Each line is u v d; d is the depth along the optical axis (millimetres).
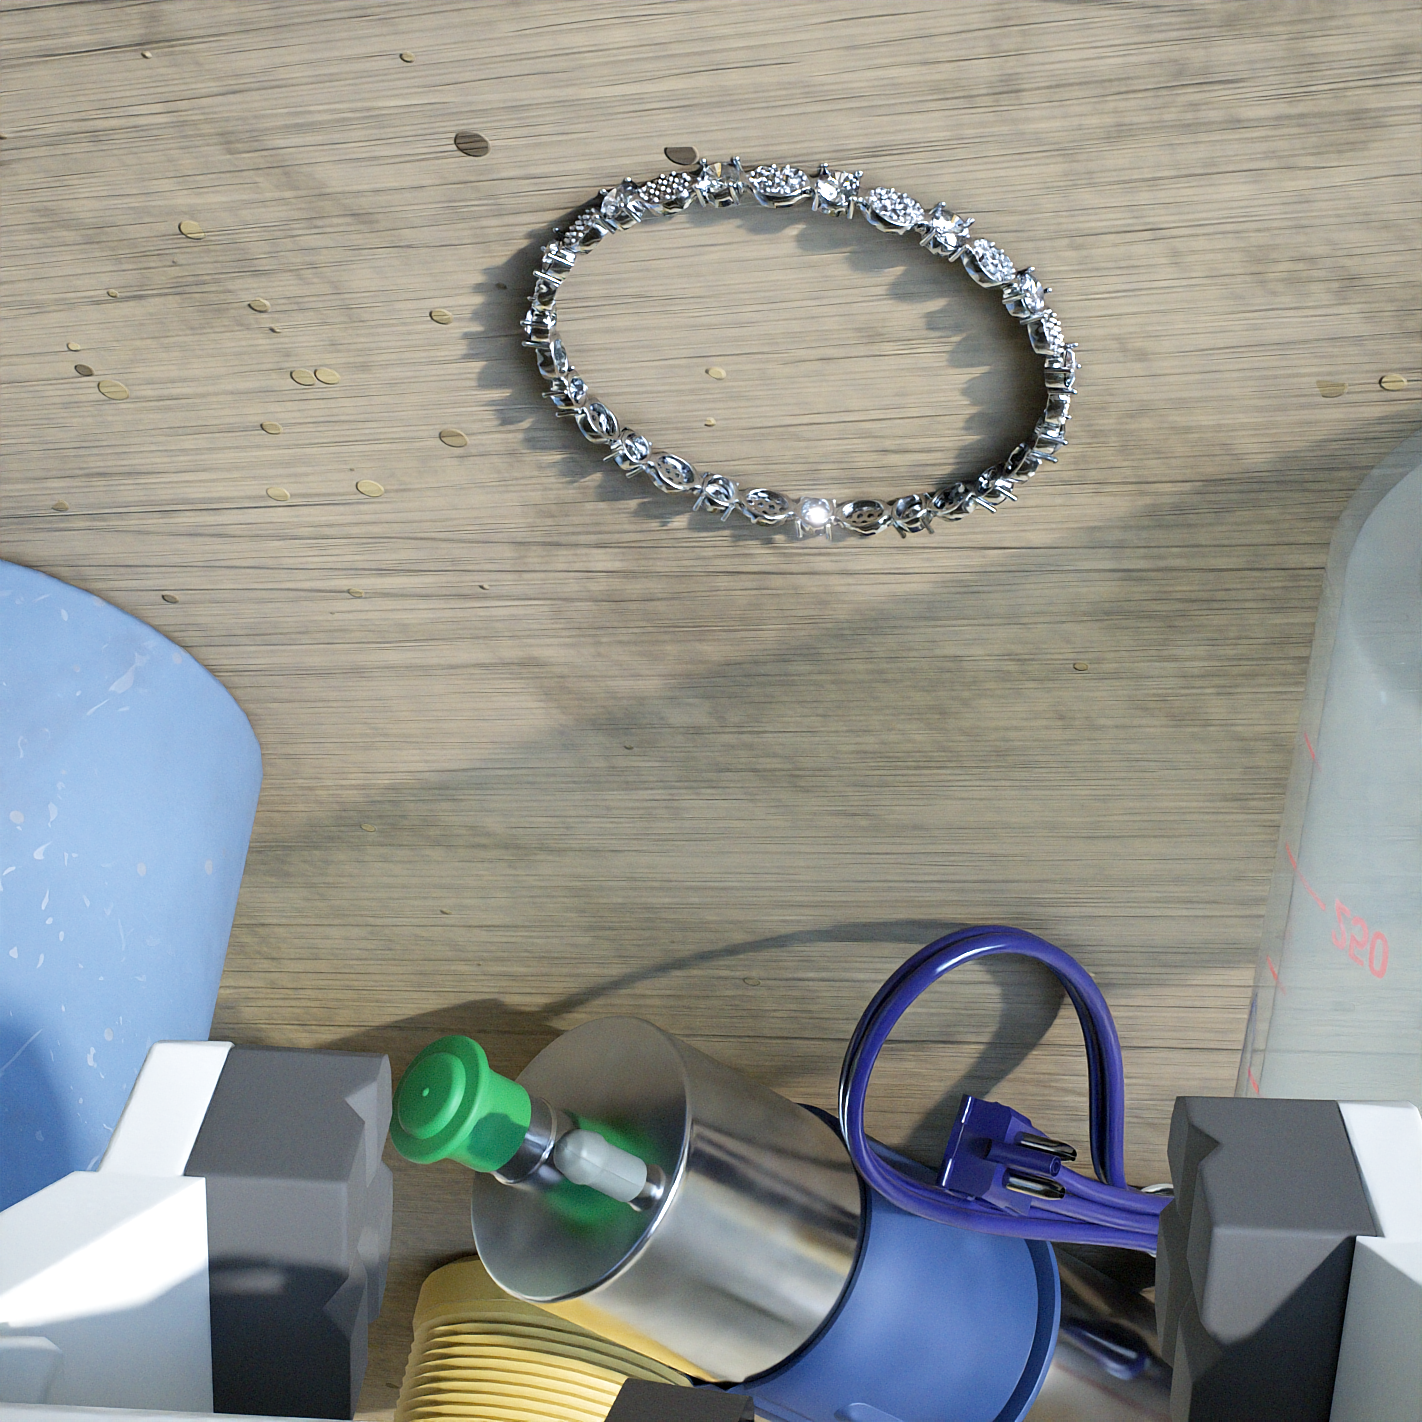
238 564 405
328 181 330
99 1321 155
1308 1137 170
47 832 394
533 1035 523
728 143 312
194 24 312
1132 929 445
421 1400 613
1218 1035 470
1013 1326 503
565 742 430
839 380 343
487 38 305
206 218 340
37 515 404
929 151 307
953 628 384
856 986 480
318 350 358
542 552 387
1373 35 281
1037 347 324
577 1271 455
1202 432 338
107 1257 155
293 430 374
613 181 321
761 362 343
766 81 302
